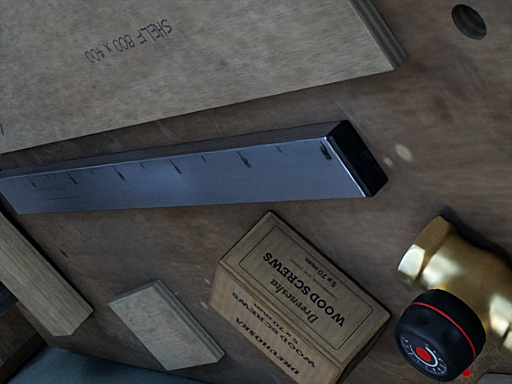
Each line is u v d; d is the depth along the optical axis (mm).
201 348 1126
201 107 801
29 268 1299
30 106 1017
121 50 826
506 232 674
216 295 876
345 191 734
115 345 1366
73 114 962
